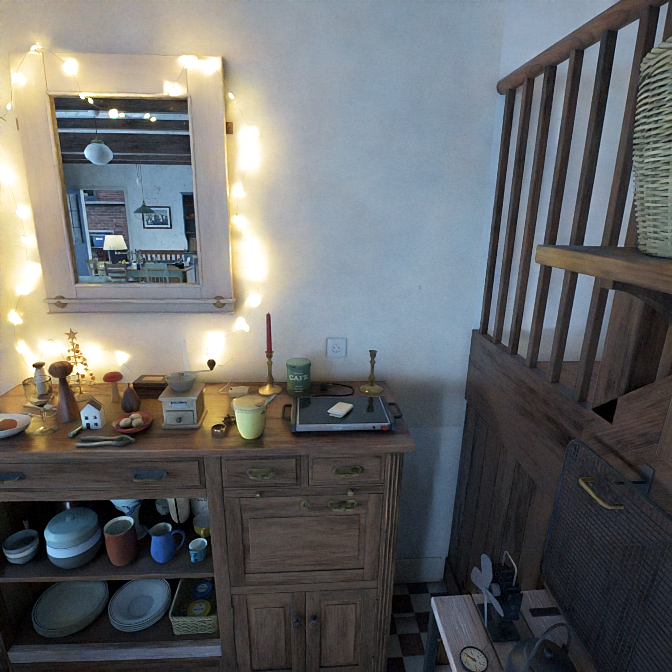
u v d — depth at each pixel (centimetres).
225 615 144.9
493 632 103.3
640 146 48.8
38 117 137.2
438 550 205.7
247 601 143.8
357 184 154.4
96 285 153.7
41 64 133.0
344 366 174.3
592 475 100.1
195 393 134.2
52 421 136.4
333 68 142.9
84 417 130.8
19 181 145.3
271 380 161.8
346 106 146.6
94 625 154.5
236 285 161.5
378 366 175.5
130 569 140.9
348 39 140.7
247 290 162.4
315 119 147.1
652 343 87.8
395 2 138.6
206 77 137.9
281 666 154.9
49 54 132.4
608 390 94.9
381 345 172.9
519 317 139.2
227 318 164.9
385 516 137.6
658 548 73.9
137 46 136.6
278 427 136.4
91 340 163.3
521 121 134.0
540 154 124.8
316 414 138.4
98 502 173.1
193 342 166.6
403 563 205.0
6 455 118.7
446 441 188.3
